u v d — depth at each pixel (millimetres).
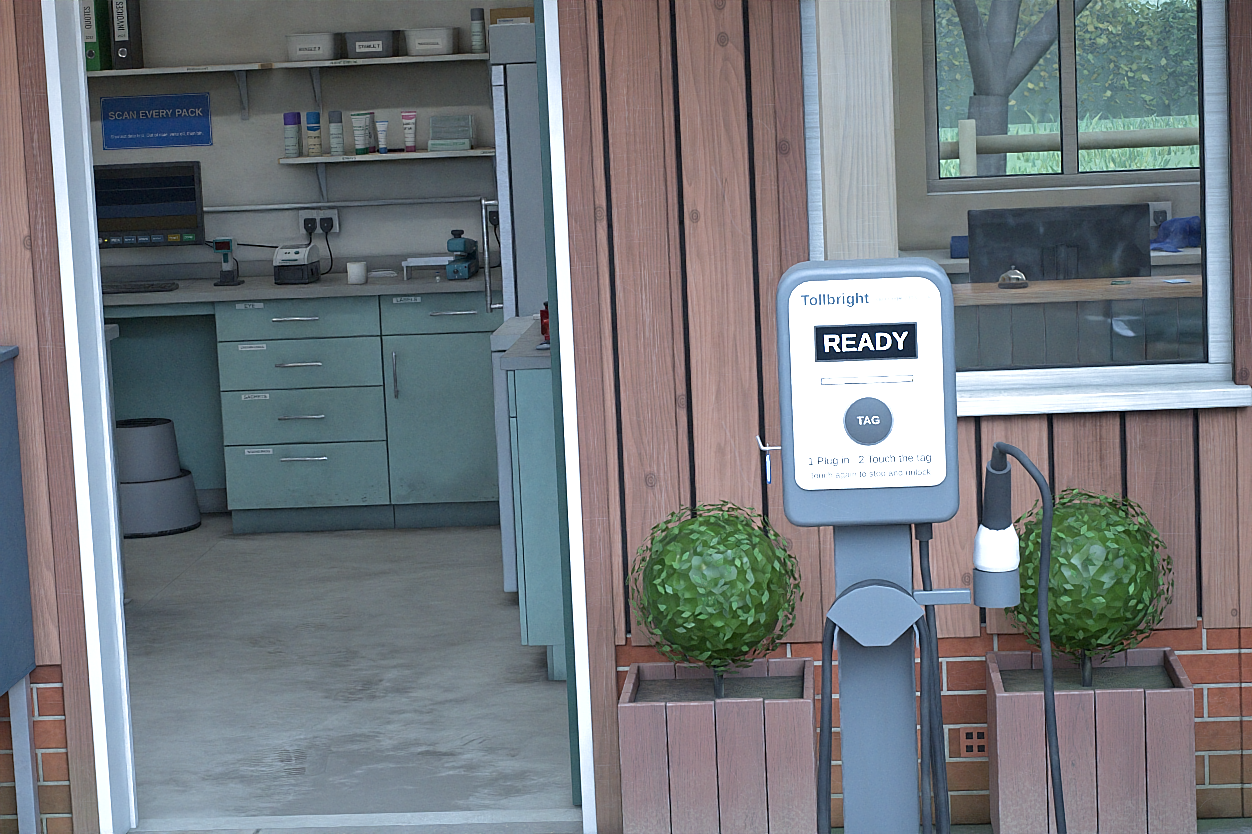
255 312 10477
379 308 10459
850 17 4690
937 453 4440
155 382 11075
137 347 11062
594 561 6376
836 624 4442
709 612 5981
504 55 9468
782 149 6225
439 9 10859
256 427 10534
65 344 6400
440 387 10466
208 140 10984
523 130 9497
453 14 10858
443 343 10444
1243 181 6165
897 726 4568
